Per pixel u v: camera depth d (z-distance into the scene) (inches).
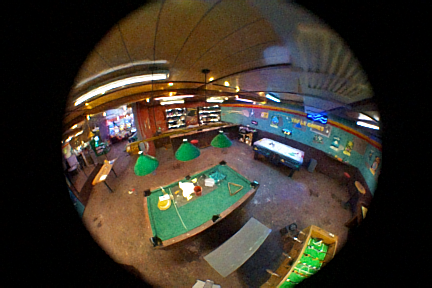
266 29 6.24
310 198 61.82
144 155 28.13
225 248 21.19
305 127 112.40
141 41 5.19
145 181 90.98
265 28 6.05
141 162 25.80
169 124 196.24
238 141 231.84
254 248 19.63
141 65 14.19
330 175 76.95
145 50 8.71
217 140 50.18
